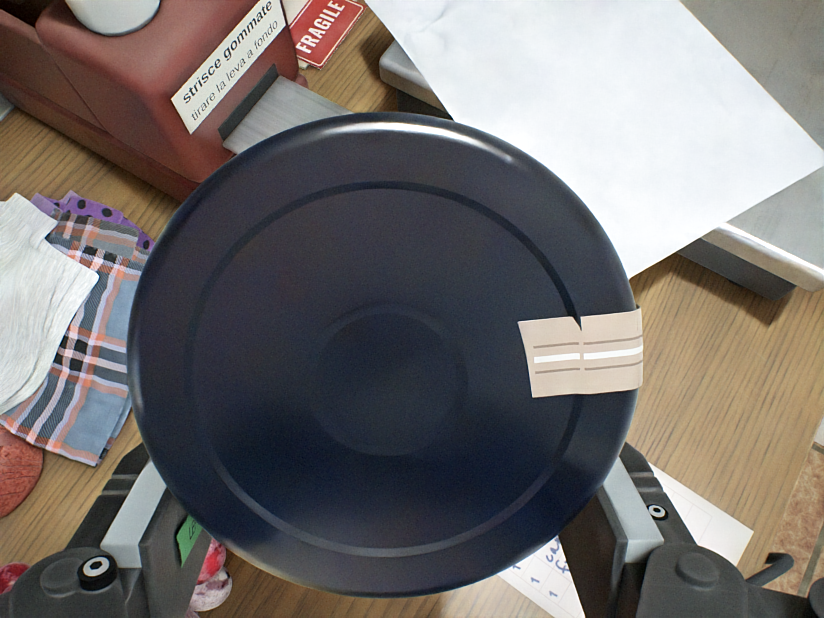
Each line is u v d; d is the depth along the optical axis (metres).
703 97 0.401
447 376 0.094
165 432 0.094
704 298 0.436
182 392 0.092
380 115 0.085
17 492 0.387
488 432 0.096
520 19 0.426
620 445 0.097
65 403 0.396
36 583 0.082
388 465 0.097
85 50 0.332
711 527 0.384
